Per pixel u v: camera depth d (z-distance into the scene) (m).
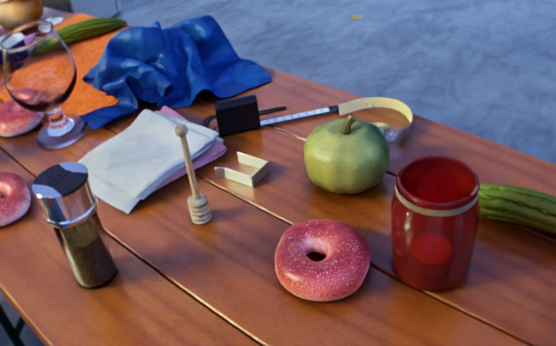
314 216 0.574
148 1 3.768
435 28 2.877
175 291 0.510
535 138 1.979
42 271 0.547
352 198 0.590
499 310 0.447
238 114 0.702
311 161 0.576
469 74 2.427
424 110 2.213
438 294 0.472
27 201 0.629
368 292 0.484
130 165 0.655
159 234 0.577
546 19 2.903
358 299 0.479
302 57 2.723
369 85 2.425
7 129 0.774
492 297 0.459
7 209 0.608
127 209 0.609
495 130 2.049
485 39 2.721
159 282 0.521
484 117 2.129
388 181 0.606
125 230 0.587
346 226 0.520
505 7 3.077
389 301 0.473
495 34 2.765
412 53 2.648
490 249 0.506
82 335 0.475
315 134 0.589
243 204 0.602
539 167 0.595
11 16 1.160
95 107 0.816
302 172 0.637
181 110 0.784
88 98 0.844
